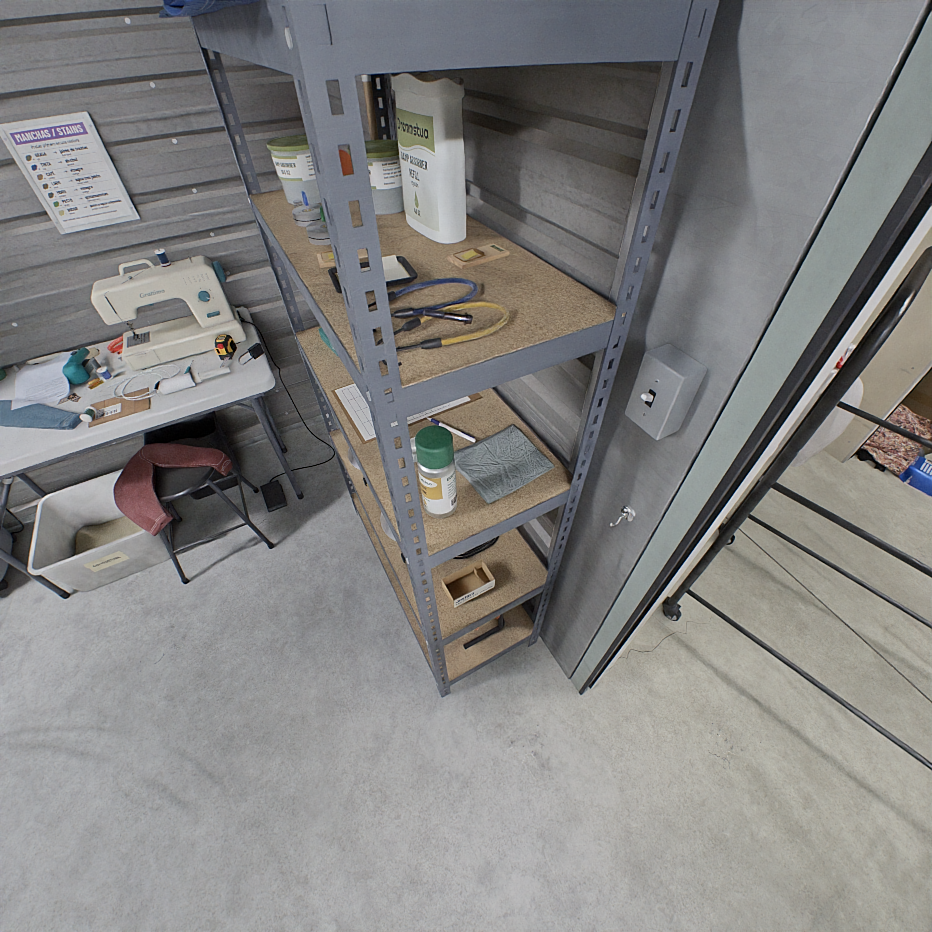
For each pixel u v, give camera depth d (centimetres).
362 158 32.1
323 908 108.8
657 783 127.2
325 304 62.9
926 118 30.4
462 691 145.7
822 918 105.3
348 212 34.2
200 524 192.8
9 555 145.4
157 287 136.7
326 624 161.7
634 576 89.6
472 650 143.4
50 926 104.2
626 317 60.1
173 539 187.4
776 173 40.4
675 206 51.1
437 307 60.4
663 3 34.9
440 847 117.6
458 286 66.4
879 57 30.9
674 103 41.6
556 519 111.2
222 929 105.5
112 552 161.9
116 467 198.7
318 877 113.1
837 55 33.0
